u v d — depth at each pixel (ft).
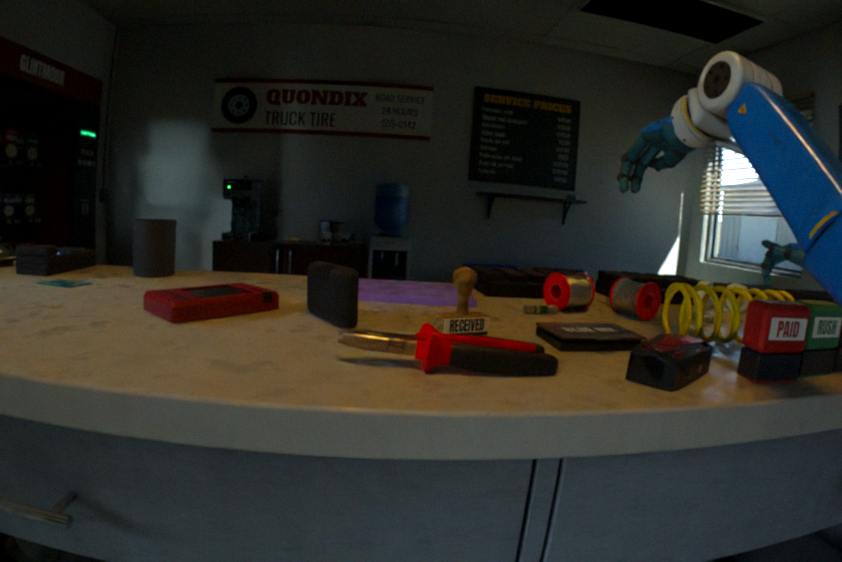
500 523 1.198
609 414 1.105
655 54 11.645
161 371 1.157
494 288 2.708
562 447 1.106
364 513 1.163
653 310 2.268
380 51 11.901
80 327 1.462
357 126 12.048
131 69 11.399
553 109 12.399
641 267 13.262
